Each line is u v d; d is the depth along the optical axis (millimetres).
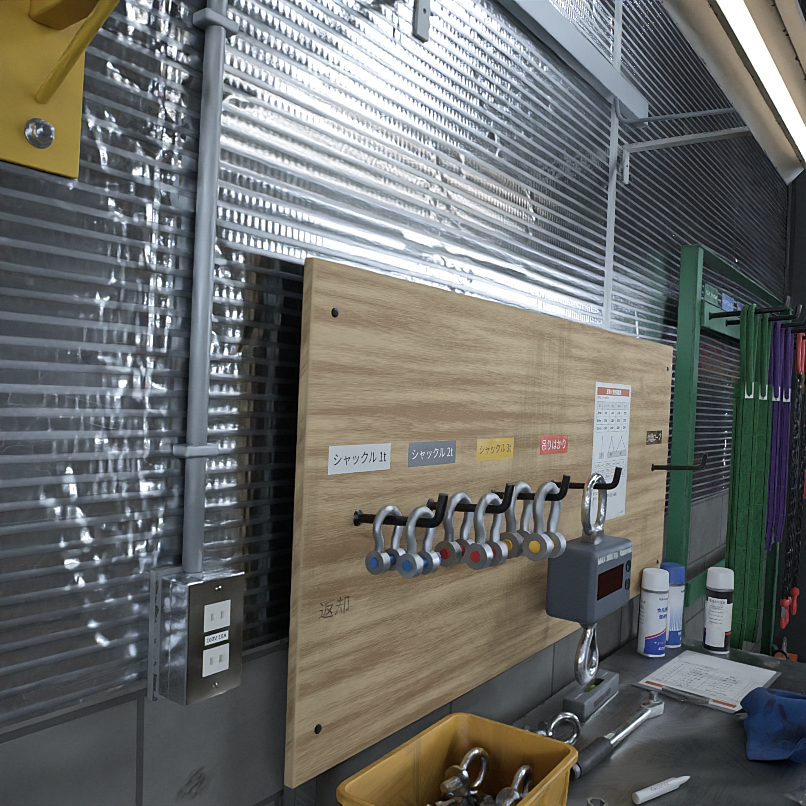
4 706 662
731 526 2193
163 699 803
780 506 2638
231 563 873
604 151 1715
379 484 1000
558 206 1531
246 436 883
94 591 732
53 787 703
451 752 1114
